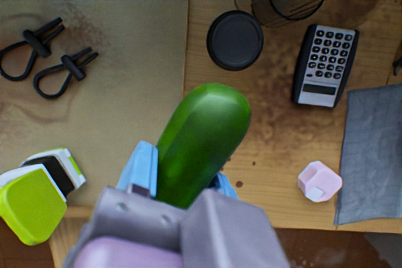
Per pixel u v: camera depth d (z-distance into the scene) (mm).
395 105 393
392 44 362
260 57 361
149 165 124
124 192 91
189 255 76
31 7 314
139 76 351
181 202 145
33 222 263
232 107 122
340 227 481
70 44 331
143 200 93
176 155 133
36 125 369
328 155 423
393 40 360
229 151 135
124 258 69
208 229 73
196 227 80
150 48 338
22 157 387
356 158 425
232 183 435
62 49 333
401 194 449
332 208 464
